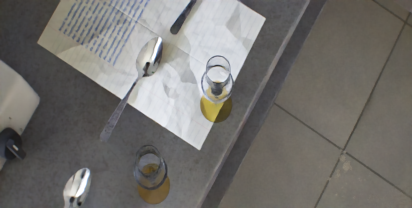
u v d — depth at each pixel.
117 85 1.132
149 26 1.153
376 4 2.134
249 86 1.135
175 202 1.096
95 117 1.122
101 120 1.121
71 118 1.121
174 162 1.109
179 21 1.150
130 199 1.096
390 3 2.135
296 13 1.160
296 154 2.038
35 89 1.130
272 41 1.150
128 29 1.151
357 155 2.039
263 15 1.159
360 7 2.131
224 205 2.007
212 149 1.113
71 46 1.145
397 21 2.124
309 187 2.019
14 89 1.064
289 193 2.015
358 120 2.060
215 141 1.116
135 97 1.128
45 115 1.122
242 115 1.125
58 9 1.157
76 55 1.142
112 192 1.098
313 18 1.887
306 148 2.042
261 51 1.147
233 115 1.125
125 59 1.141
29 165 1.105
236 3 1.162
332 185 2.021
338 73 2.088
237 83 1.135
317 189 2.018
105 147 1.112
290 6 1.163
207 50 1.145
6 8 1.158
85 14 1.156
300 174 2.027
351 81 2.084
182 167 1.107
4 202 1.093
